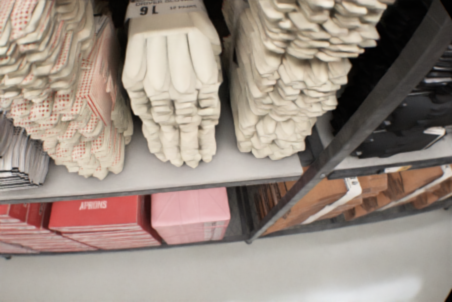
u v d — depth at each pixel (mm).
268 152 378
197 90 251
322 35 192
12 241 746
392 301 973
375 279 1026
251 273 1054
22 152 330
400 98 235
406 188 696
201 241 1007
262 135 335
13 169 314
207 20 286
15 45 173
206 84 244
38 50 182
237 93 368
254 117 333
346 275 1041
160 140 353
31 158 354
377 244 1105
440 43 168
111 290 1012
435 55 181
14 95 215
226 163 405
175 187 395
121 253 1090
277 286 1026
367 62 319
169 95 246
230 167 401
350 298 992
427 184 781
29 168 345
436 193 906
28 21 168
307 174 441
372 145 358
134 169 398
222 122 446
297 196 510
